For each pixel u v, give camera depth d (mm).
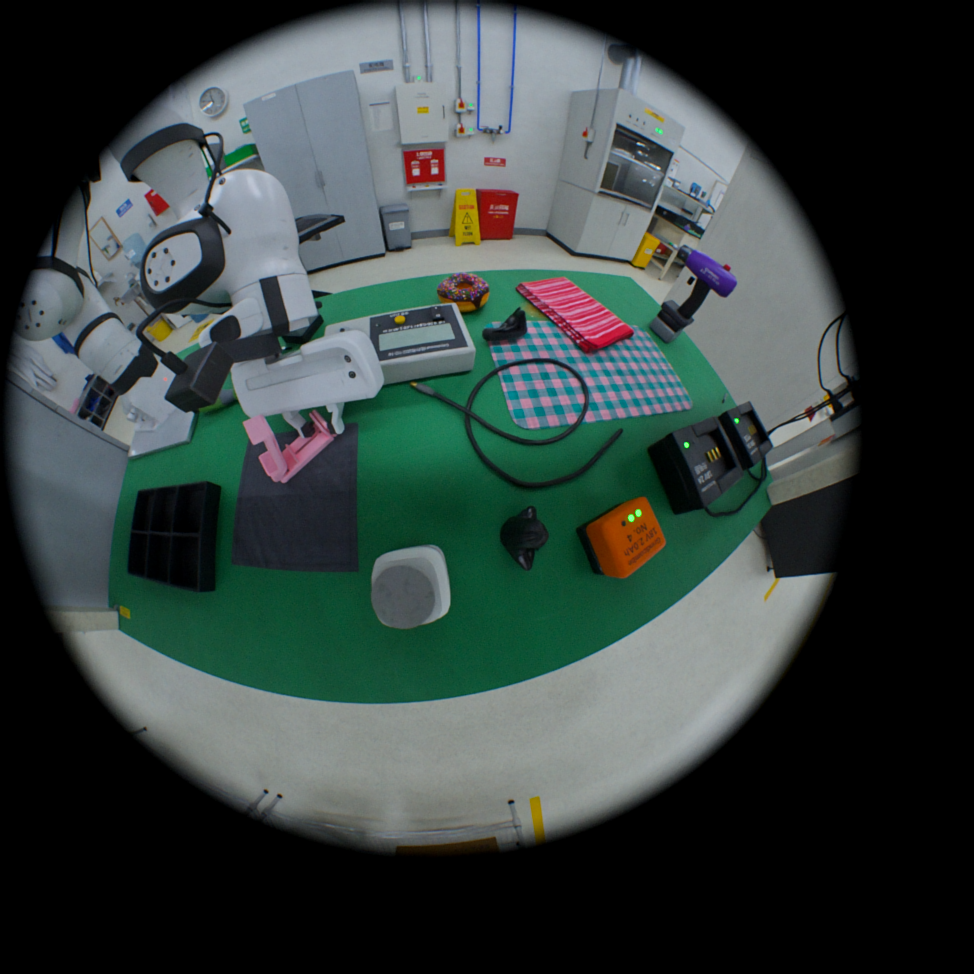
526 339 382
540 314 420
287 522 254
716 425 222
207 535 228
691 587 175
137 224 941
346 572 229
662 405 308
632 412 305
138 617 158
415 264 2001
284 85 587
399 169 1613
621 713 429
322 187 1365
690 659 464
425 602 126
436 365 322
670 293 1159
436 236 2357
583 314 403
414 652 187
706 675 378
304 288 199
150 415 299
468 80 824
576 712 486
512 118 1159
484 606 208
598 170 1202
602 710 463
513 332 354
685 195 1309
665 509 233
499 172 1713
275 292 172
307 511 262
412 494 270
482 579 222
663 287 1938
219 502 267
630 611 182
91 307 141
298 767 346
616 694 490
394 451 297
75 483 175
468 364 332
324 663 177
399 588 131
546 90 830
